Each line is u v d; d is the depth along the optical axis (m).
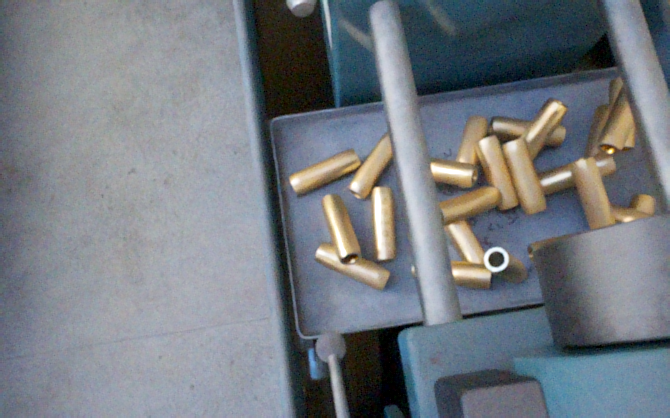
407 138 0.354
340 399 0.391
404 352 0.326
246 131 1.348
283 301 0.460
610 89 0.491
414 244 0.343
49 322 1.242
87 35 1.419
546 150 0.516
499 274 0.430
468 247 0.471
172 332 1.236
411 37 0.433
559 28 0.455
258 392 1.199
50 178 1.326
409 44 0.443
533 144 0.479
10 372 1.217
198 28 1.419
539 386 0.224
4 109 1.372
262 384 1.203
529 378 0.228
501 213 0.502
